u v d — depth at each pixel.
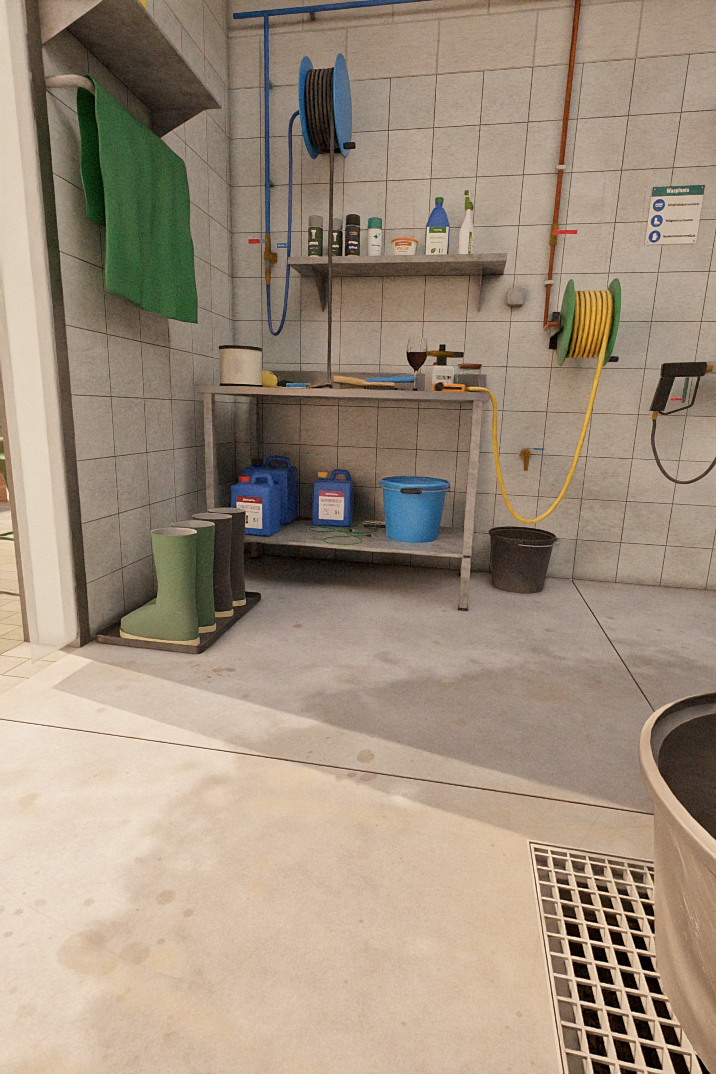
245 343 2.829
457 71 2.416
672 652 1.936
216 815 1.099
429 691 1.611
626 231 2.422
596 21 2.291
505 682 1.679
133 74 1.800
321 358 2.774
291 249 2.694
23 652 1.781
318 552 2.989
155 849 1.012
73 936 0.845
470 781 1.224
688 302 2.434
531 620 2.193
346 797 1.161
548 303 2.502
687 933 0.703
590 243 2.456
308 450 2.883
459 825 1.093
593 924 0.894
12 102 1.503
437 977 0.800
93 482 1.836
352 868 0.983
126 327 1.953
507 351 2.609
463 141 2.466
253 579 2.602
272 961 0.815
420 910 0.905
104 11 1.519
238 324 2.816
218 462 2.757
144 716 1.438
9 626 1.981
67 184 1.633
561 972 0.847
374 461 2.831
